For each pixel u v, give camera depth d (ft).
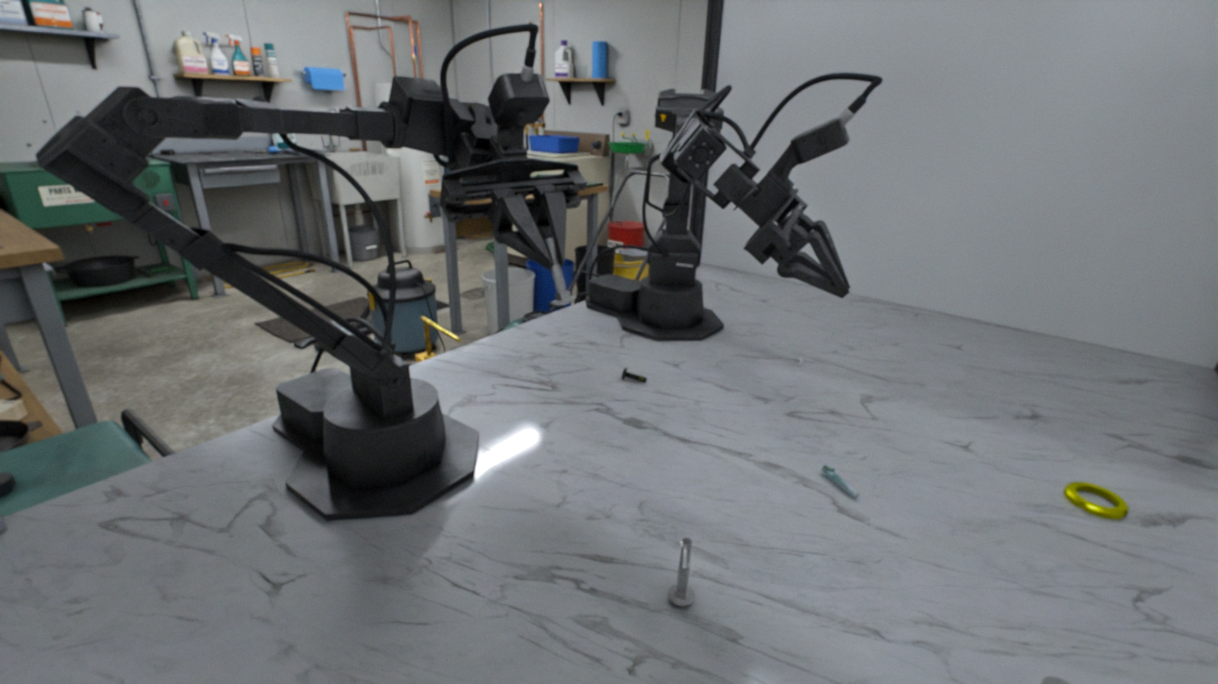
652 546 1.854
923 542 1.909
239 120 1.519
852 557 1.835
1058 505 2.113
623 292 3.792
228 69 13.131
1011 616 1.638
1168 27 3.062
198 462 2.199
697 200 4.988
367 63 16.028
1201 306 3.282
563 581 1.708
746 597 1.672
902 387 2.983
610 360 3.186
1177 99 3.115
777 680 1.433
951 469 2.307
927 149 3.894
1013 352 3.471
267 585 1.661
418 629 1.539
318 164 13.829
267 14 13.813
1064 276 3.629
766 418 2.642
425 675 1.417
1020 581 1.762
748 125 4.606
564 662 1.461
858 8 3.914
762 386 2.945
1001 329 3.838
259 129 1.571
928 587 1.729
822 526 1.968
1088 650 1.541
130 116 1.316
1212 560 1.872
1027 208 3.648
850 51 4.015
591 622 1.576
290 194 15.248
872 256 4.302
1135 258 3.398
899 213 4.109
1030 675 1.466
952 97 3.728
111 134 1.308
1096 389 3.030
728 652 1.502
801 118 4.341
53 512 1.917
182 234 1.518
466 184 1.831
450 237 10.495
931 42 3.716
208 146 13.437
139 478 2.098
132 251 12.854
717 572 1.759
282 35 14.178
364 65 15.974
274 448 2.301
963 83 3.673
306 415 2.274
